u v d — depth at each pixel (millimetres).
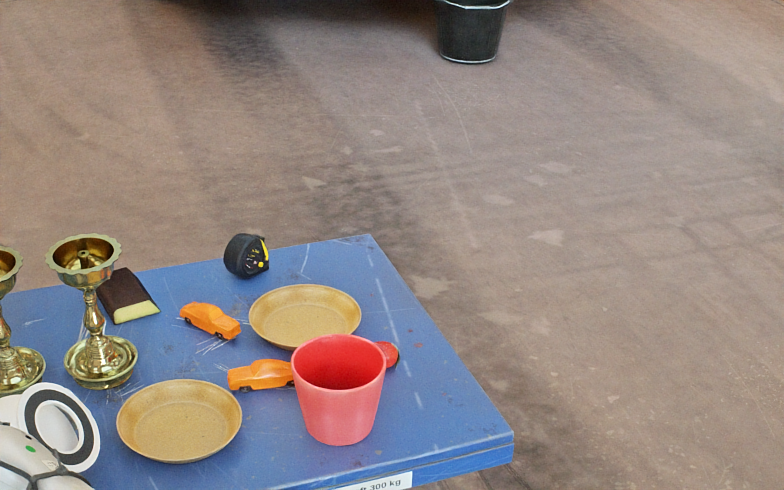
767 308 2429
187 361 1253
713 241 2724
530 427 2029
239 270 1396
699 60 4093
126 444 1073
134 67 3816
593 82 3779
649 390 2138
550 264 2594
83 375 1183
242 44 4055
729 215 2863
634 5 4781
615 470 1914
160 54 3948
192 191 2901
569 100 3602
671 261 2622
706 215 2858
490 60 3921
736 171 3133
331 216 2788
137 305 1318
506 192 2943
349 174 3018
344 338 1152
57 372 1219
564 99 3608
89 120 3355
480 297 2451
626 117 3485
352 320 1323
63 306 1349
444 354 1283
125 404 1135
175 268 1446
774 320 2381
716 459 1936
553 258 2621
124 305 1311
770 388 2140
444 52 3909
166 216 2766
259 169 3035
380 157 3127
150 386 1166
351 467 1094
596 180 3033
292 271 1448
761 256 2658
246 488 1058
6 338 1145
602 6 4725
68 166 3036
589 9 4664
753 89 3824
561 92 3669
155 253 2591
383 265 1469
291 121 3359
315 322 1330
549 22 4438
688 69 3980
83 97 3542
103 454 1092
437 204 2865
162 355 1262
